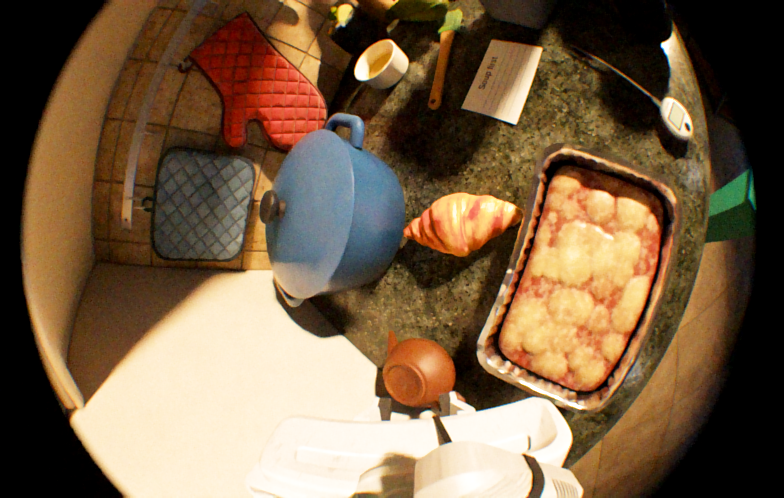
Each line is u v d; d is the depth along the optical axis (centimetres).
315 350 32.4
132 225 24.5
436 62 30.1
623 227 13.5
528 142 22.2
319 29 35.3
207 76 23.8
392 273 32.9
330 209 24.3
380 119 36.4
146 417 8.8
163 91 20.9
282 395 22.2
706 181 6.9
